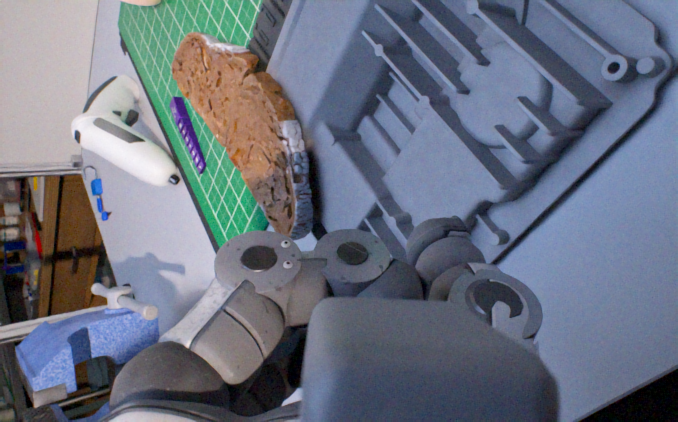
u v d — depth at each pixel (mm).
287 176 300
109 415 96
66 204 1273
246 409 130
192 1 497
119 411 94
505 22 209
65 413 2624
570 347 230
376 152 293
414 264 169
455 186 243
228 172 476
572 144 210
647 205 198
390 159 285
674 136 188
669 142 190
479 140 224
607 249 212
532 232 238
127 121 609
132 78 679
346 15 260
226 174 480
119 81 642
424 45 237
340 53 269
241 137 329
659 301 198
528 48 197
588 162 206
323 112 293
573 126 199
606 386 219
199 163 517
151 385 99
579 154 209
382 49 250
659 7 187
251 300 117
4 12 714
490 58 214
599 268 215
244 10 420
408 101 278
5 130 856
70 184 1227
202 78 352
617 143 204
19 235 1743
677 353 195
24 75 798
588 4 199
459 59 241
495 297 138
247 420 98
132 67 674
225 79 330
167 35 557
